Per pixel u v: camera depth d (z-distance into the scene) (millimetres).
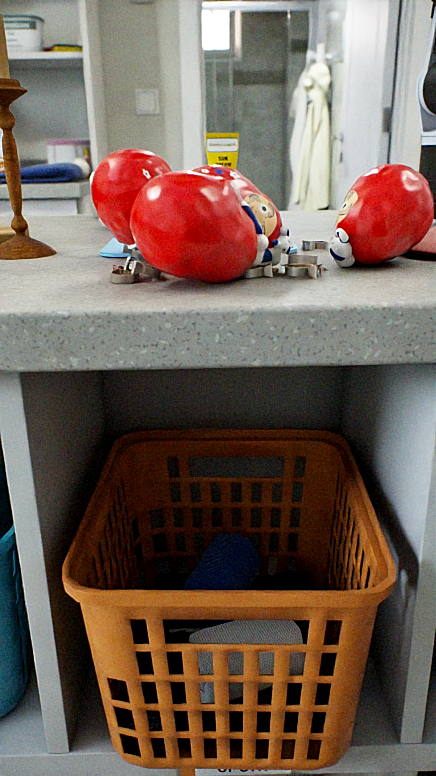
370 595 420
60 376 516
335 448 643
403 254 543
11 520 709
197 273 418
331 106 4014
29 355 380
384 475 554
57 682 497
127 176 471
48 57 2055
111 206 481
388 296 392
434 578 469
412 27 2269
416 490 467
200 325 375
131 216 412
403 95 2358
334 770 535
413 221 469
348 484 582
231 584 593
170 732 487
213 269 418
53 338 377
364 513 527
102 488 573
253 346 381
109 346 379
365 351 383
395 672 534
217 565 609
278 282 439
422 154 722
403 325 378
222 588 583
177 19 2254
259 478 675
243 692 467
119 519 606
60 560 504
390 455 534
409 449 482
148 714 534
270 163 5635
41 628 479
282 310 373
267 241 443
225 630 528
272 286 426
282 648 447
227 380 716
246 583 615
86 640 597
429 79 690
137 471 666
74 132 2379
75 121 2366
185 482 679
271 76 5389
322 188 4084
